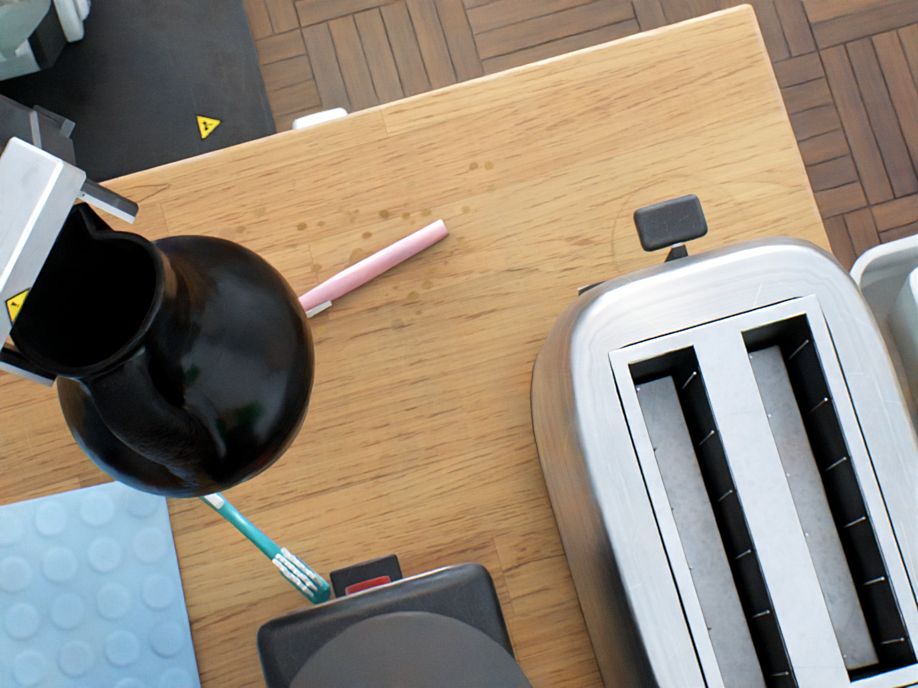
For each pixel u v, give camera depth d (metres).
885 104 2.353
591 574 1.250
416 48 2.370
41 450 1.390
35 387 1.398
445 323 1.403
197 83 2.190
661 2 2.378
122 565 1.371
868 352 1.206
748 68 1.435
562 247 1.412
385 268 1.401
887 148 2.344
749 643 1.244
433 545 1.375
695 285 1.215
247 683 1.360
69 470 1.387
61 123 1.051
